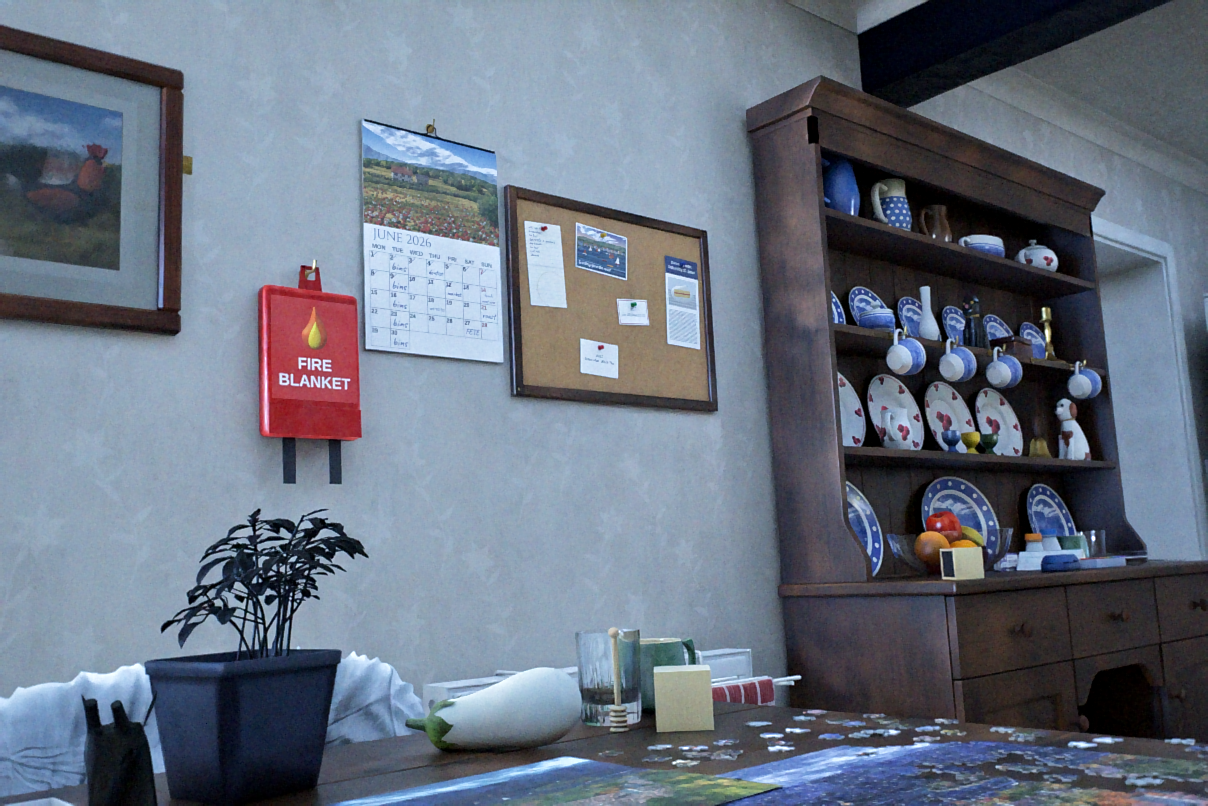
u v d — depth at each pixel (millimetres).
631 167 2391
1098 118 3883
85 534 1565
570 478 2156
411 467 1927
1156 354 4190
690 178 2510
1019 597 2313
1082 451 3186
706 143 2564
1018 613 2301
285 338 1762
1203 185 4555
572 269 2223
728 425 2475
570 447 2167
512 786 901
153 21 1737
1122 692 2769
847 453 2417
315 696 935
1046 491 3274
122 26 1704
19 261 1548
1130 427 4248
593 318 2241
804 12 2896
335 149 1918
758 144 2626
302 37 1907
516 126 2195
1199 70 3549
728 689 1880
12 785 1020
